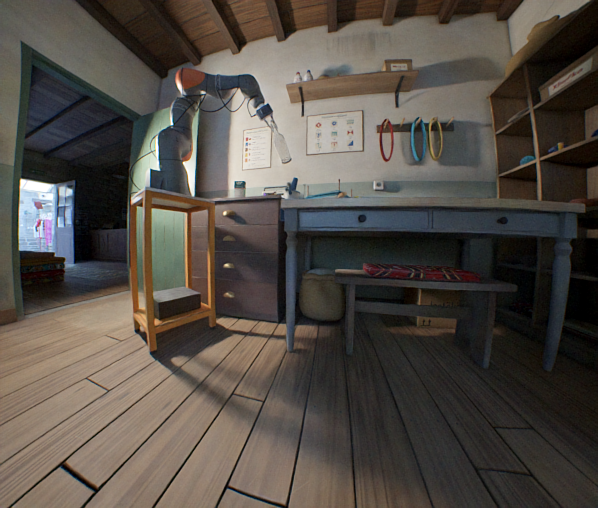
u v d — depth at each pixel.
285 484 0.338
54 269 1.959
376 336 1.015
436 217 0.703
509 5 0.990
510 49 1.081
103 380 0.585
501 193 1.136
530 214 0.612
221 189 1.715
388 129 1.346
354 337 1.007
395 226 0.741
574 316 0.801
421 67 1.267
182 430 0.448
